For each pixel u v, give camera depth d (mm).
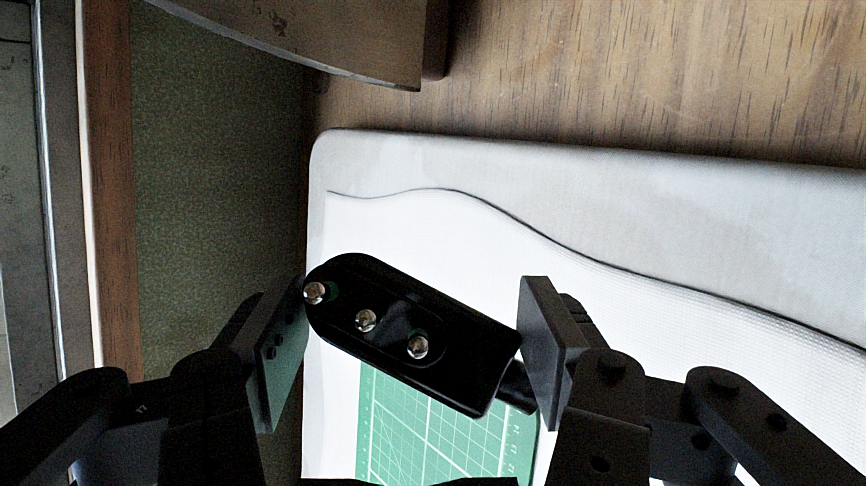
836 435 121
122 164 296
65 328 330
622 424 65
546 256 187
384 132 273
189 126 364
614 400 77
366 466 298
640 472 57
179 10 162
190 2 163
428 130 284
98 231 294
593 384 81
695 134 173
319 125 384
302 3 190
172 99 352
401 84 231
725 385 78
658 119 182
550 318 104
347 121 352
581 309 116
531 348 116
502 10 236
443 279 234
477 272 216
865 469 116
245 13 176
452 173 226
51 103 301
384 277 124
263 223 420
